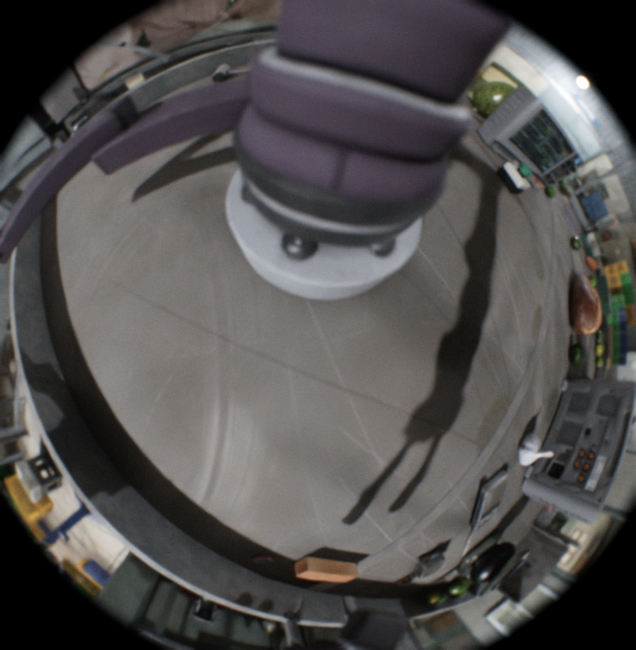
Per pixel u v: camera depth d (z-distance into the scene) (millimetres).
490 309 213
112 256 148
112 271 148
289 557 143
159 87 139
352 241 107
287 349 171
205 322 163
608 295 356
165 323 156
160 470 137
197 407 154
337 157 60
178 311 159
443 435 186
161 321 155
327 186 70
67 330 127
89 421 123
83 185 136
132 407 140
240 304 169
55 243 122
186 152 172
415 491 175
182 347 157
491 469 196
